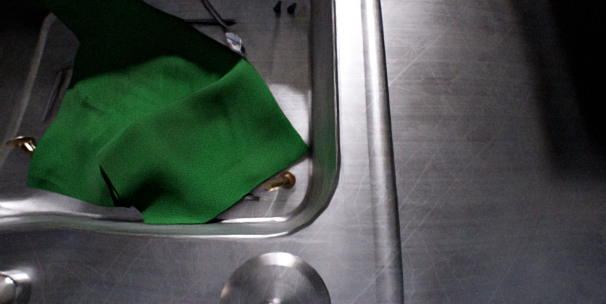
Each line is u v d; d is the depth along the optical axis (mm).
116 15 430
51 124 390
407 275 194
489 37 241
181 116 378
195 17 441
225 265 192
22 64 411
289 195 375
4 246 192
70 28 427
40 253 190
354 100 222
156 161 350
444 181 209
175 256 193
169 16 420
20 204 367
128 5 430
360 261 193
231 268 191
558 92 230
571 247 197
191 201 362
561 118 223
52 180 371
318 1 351
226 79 382
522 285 190
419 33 240
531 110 224
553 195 207
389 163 208
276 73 418
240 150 386
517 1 254
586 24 247
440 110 223
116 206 363
